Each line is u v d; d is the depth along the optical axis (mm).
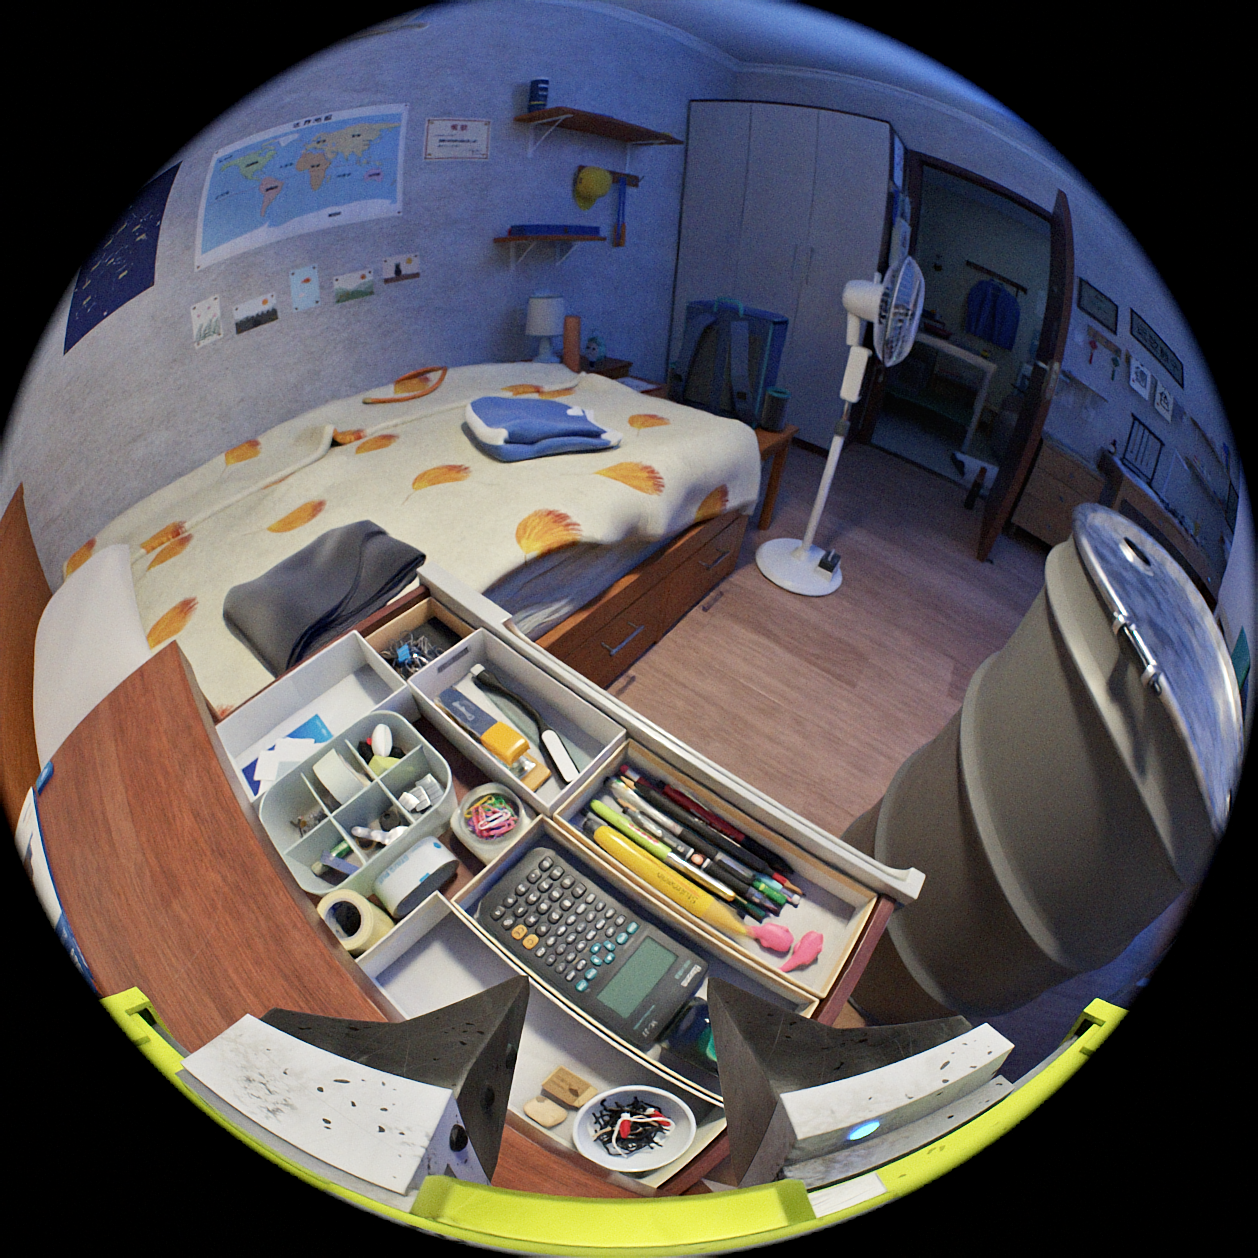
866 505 2181
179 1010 119
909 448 2923
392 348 1477
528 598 893
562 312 1727
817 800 1070
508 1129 135
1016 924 367
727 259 2150
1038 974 330
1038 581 1860
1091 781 299
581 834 342
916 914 553
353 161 880
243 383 1099
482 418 1104
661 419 1295
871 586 1699
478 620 485
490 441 1029
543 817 352
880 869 320
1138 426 1338
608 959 291
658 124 1615
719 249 2171
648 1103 212
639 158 1712
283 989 168
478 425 1082
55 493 611
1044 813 359
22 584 437
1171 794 181
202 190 494
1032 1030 489
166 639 598
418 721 448
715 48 1231
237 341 1002
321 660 440
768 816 345
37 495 522
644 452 1096
